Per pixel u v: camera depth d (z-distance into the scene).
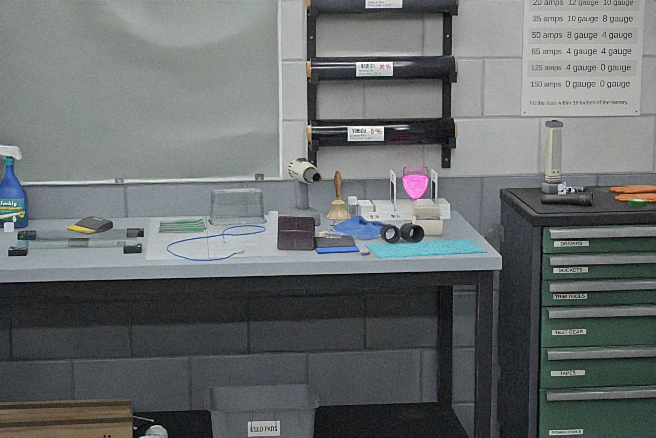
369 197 5.037
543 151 5.064
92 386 5.070
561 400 4.687
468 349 5.172
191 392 5.107
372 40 4.938
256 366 5.111
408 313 5.127
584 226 4.591
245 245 4.493
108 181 4.931
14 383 5.042
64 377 5.055
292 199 5.013
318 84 4.948
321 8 4.788
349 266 4.298
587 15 4.984
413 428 4.888
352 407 5.108
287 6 4.890
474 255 4.352
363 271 4.304
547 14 4.971
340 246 4.419
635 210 4.615
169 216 4.985
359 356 5.139
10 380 5.039
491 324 4.392
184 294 5.040
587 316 4.610
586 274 4.616
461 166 5.047
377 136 4.875
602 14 4.988
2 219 4.780
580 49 5.004
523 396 4.772
